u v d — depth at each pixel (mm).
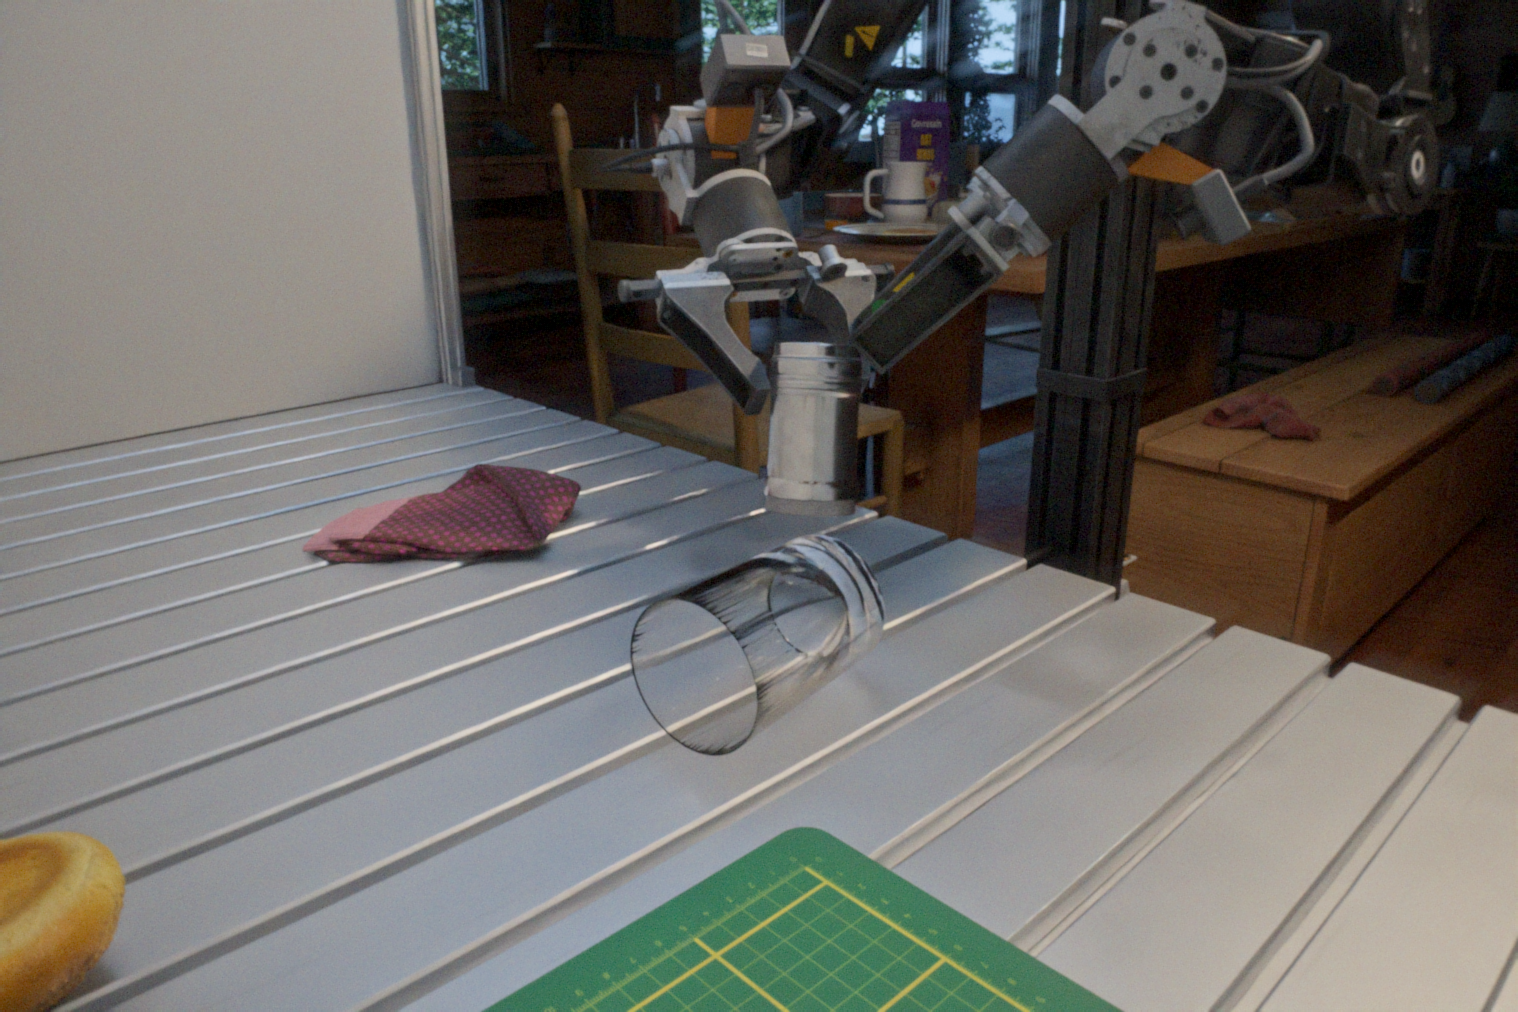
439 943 332
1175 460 1800
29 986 279
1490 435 2406
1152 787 409
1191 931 333
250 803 403
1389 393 2144
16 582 609
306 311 989
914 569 617
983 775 418
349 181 988
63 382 863
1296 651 514
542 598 584
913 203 2300
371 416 970
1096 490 824
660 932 334
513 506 676
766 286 651
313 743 444
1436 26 8582
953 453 2347
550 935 336
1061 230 541
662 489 761
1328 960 319
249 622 557
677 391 2873
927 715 463
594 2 5239
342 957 326
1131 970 318
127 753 436
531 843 381
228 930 337
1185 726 450
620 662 512
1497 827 379
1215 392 4127
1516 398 2534
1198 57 491
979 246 482
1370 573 1909
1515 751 426
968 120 7547
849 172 6930
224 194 915
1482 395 2158
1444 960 317
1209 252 2127
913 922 337
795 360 576
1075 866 365
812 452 579
